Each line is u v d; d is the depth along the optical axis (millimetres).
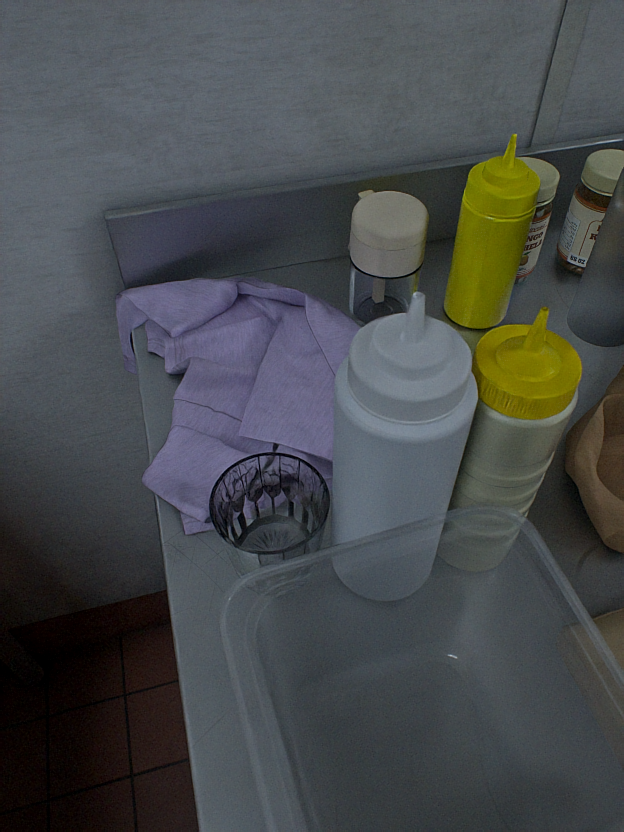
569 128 768
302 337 678
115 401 901
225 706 468
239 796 432
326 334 675
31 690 1350
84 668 1378
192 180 693
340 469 415
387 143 721
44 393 857
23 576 1157
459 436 371
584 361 684
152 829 1193
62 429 914
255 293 706
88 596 1267
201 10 577
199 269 756
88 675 1368
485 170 605
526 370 382
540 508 571
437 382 347
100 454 973
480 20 648
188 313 712
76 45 572
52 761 1265
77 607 1287
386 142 719
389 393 344
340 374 384
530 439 397
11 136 613
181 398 647
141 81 607
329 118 682
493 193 596
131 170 667
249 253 758
